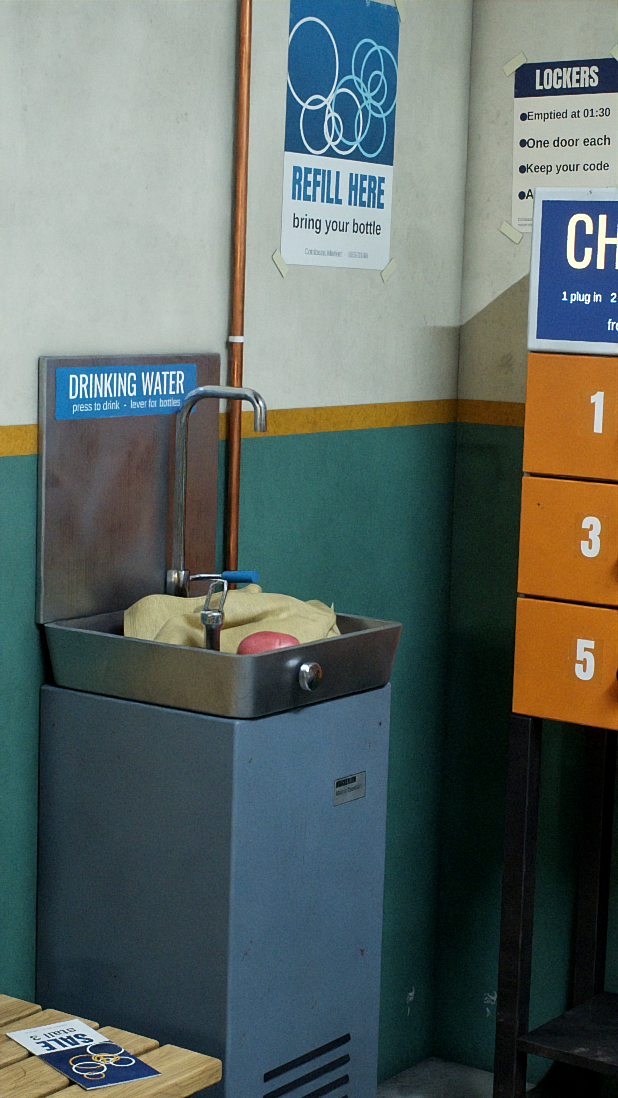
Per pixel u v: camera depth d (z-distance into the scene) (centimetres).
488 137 363.1
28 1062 255.3
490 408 367.4
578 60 351.9
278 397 328.3
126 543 300.0
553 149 356.0
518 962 338.9
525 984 341.0
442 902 382.3
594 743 357.0
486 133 363.3
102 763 284.5
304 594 339.1
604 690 325.6
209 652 270.9
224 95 310.0
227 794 272.5
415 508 363.4
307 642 280.1
